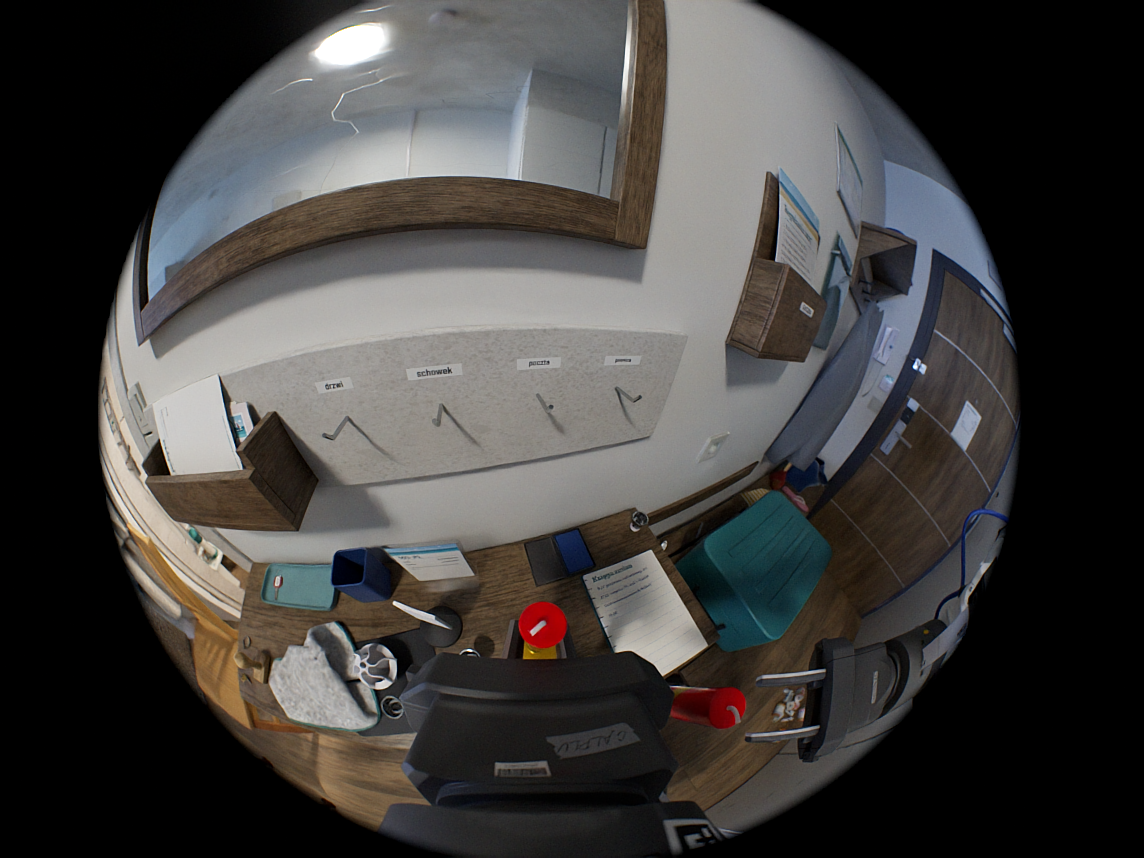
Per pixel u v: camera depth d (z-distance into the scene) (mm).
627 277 209
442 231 137
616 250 189
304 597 213
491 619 289
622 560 396
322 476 190
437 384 191
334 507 237
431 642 233
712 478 663
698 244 206
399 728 108
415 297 158
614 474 408
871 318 370
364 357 153
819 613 661
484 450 252
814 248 240
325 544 268
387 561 347
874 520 629
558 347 212
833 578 805
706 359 320
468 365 192
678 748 309
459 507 319
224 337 85
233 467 106
